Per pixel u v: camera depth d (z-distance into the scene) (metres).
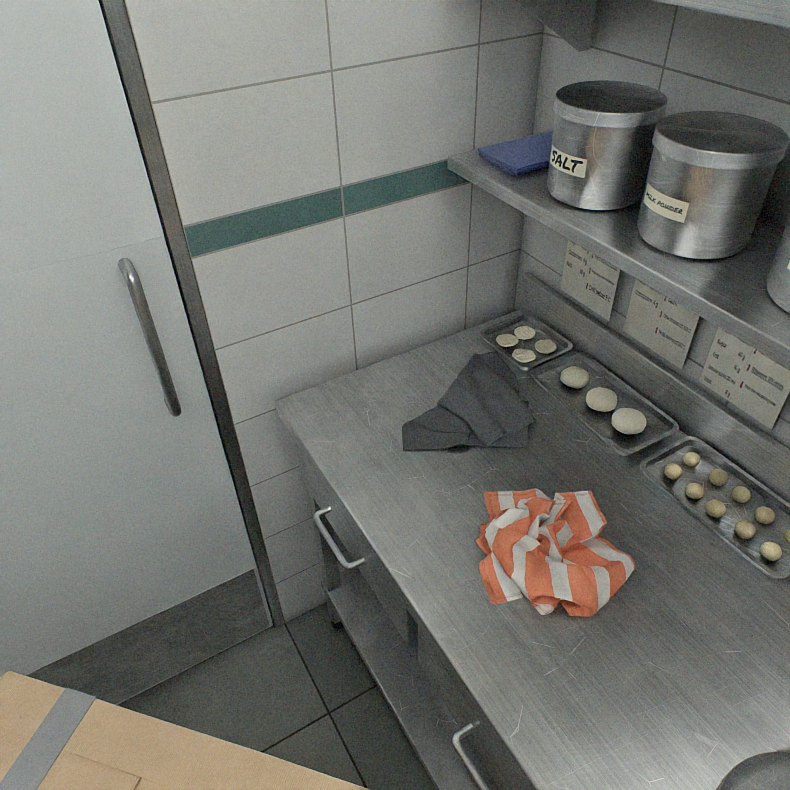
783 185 0.957
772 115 0.936
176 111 1.005
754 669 0.913
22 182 0.958
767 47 0.910
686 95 1.042
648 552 1.064
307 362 1.417
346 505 1.155
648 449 1.240
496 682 0.908
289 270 1.265
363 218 1.286
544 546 1.074
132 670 1.698
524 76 1.293
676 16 1.011
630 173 0.986
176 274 1.172
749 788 0.780
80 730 0.839
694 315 1.158
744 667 0.916
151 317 1.118
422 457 1.239
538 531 1.067
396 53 1.133
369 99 1.155
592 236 0.965
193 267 1.161
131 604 1.563
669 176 0.861
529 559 1.015
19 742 0.830
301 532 1.730
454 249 1.452
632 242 0.948
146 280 1.137
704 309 0.834
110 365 1.191
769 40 0.904
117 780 0.795
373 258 1.352
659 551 1.065
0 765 0.810
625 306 1.320
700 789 0.801
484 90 1.264
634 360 1.320
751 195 0.842
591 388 1.373
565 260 1.405
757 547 1.062
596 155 0.968
